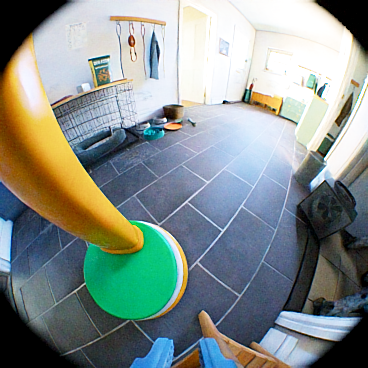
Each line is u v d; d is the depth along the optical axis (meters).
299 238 0.497
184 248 0.501
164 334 0.230
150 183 0.755
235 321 0.268
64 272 0.311
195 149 1.032
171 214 0.618
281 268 0.404
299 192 0.735
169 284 0.265
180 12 0.598
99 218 0.164
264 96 2.547
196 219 0.602
